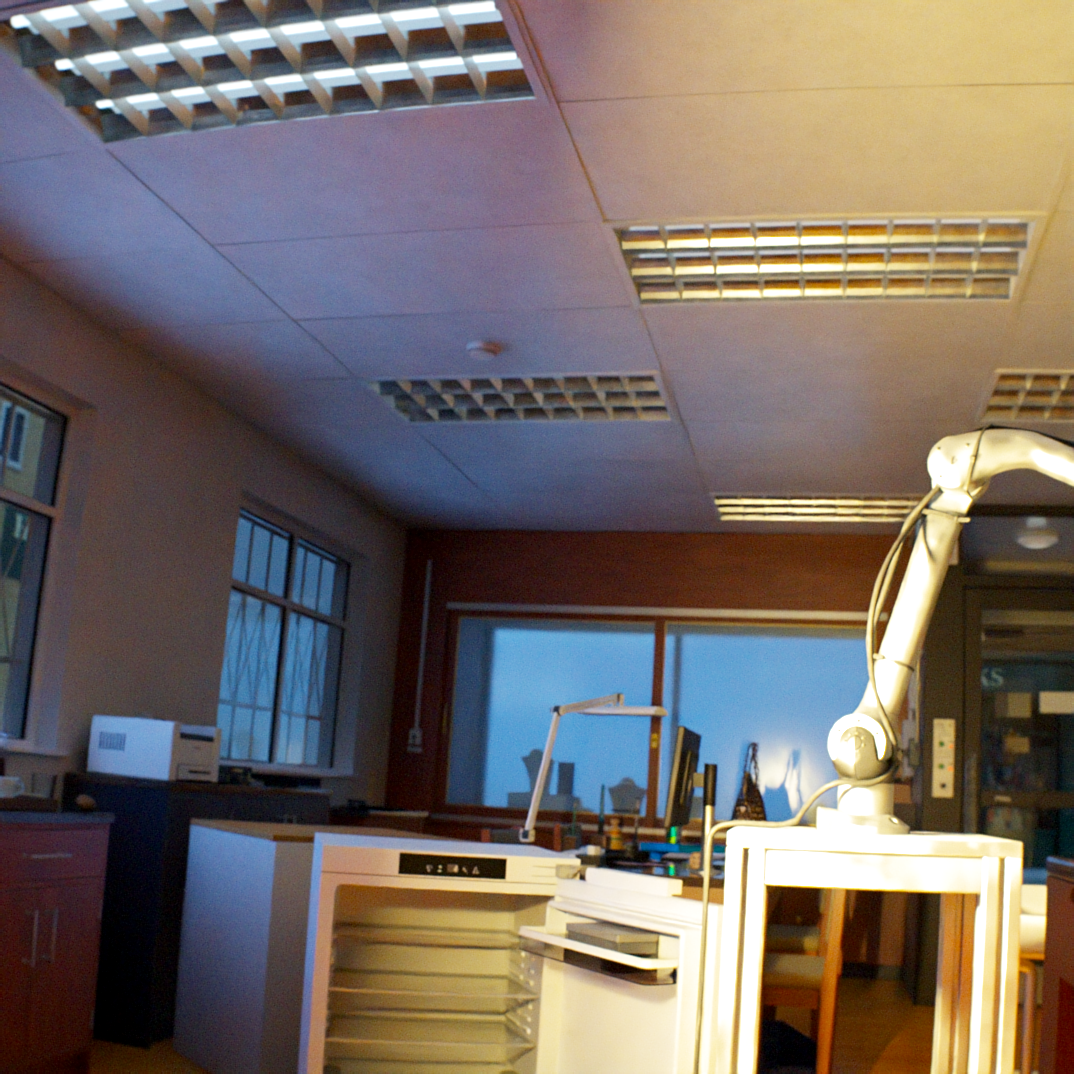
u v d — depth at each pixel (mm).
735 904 1219
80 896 3293
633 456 5496
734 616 6813
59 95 2721
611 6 2280
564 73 2529
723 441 5170
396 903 3046
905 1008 5369
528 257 3474
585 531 7127
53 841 3176
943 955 1429
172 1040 3871
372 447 5617
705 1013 2186
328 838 2876
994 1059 1140
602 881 2576
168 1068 3497
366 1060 2929
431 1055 2987
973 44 2286
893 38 2298
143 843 3855
